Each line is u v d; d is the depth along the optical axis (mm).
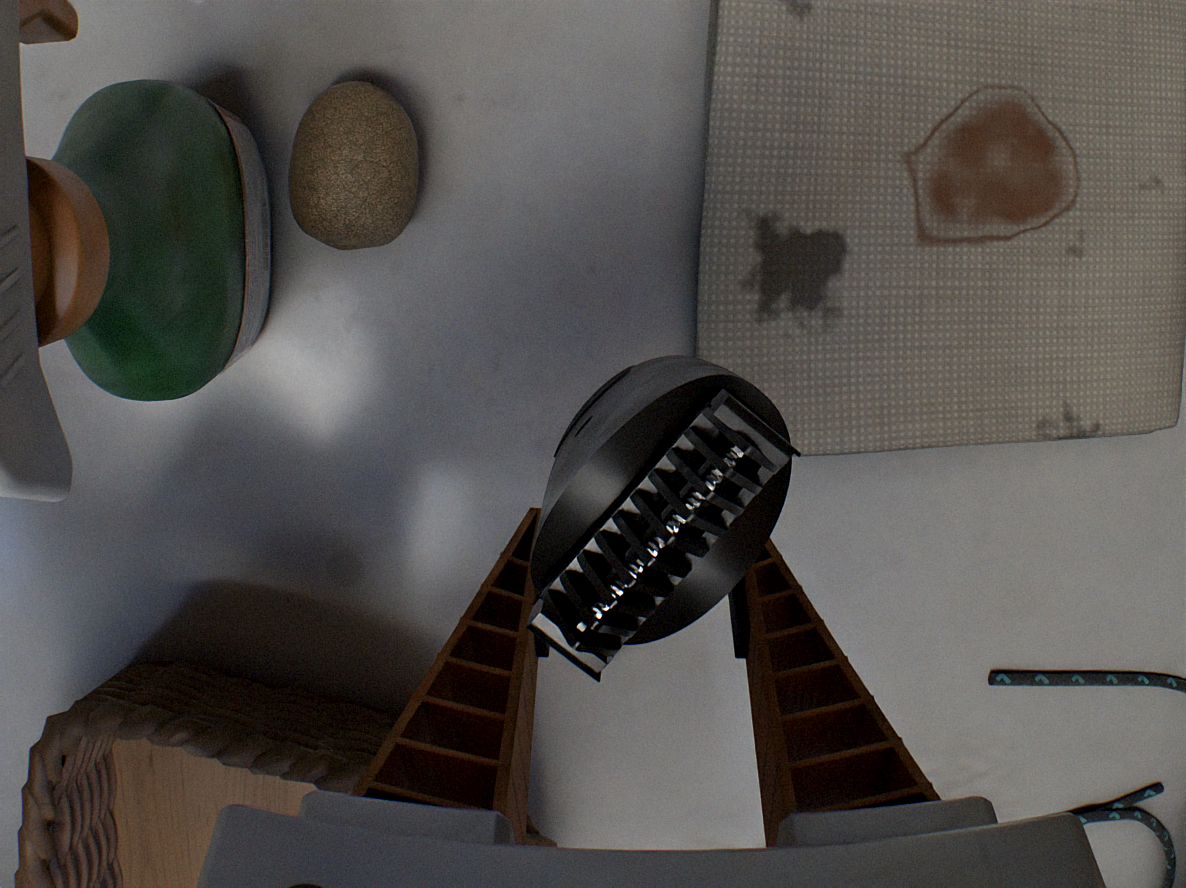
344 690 326
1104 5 390
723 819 361
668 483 118
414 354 336
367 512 331
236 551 319
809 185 357
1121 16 392
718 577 124
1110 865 412
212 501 317
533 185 347
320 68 329
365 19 333
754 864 83
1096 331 388
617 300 354
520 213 346
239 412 321
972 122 365
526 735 136
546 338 347
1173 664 416
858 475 375
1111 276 390
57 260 146
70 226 147
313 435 327
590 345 351
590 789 348
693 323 360
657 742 355
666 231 358
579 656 111
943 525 384
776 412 137
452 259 340
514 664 138
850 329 363
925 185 373
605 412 146
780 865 83
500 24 345
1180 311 398
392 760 117
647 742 354
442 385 338
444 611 337
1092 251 389
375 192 291
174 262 210
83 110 223
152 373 222
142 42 313
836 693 142
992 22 381
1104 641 405
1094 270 389
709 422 121
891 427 365
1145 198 394
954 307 375
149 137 214
